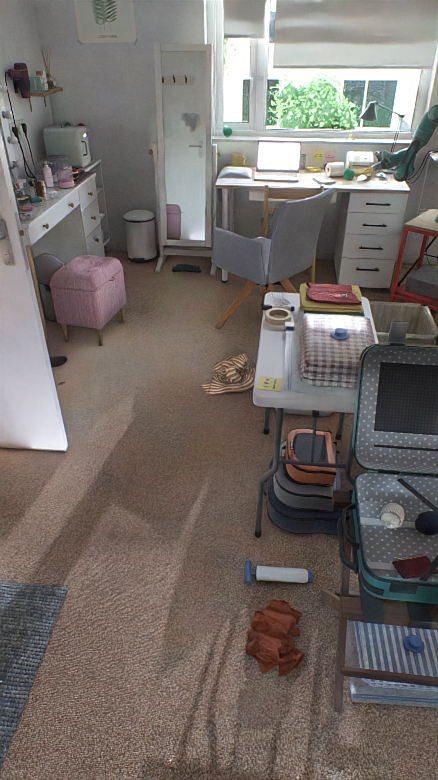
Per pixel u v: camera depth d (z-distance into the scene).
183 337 3.444
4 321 2.154
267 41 3.808
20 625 1.814
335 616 1.844
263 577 1.935
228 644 1.763
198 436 2.634
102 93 4.028
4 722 1.565
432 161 4.018
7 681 1.662
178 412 2.794
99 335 3.309
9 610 1.860
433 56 3.670
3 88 3.247
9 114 3.330
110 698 1.625
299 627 1.811
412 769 1.470
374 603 1.328
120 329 3.534
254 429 2.677
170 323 3.600
